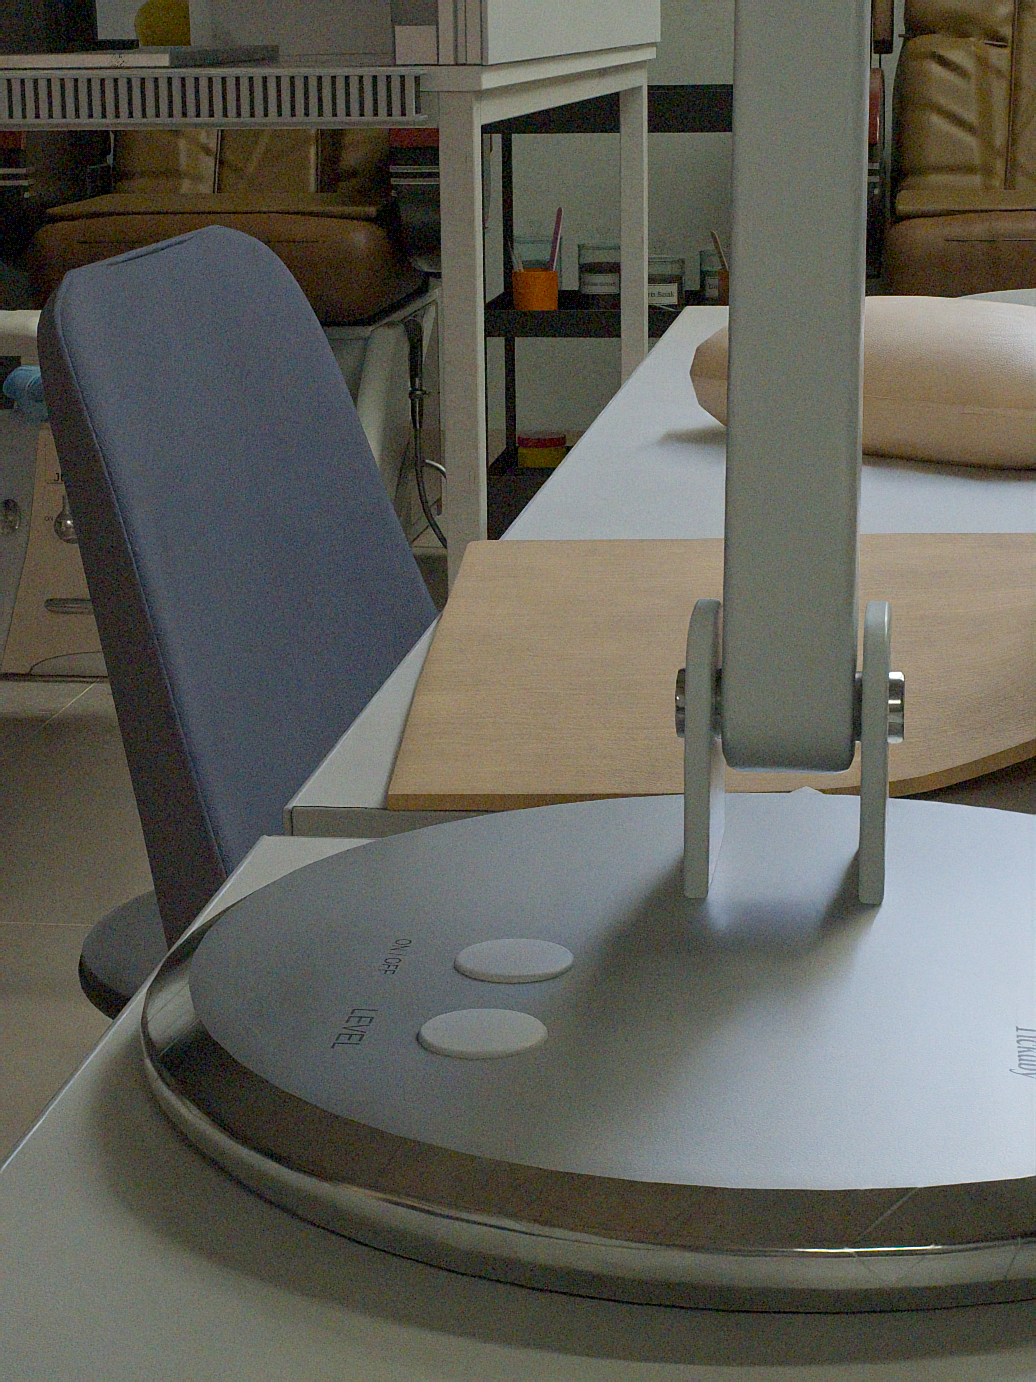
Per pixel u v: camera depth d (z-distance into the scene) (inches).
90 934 62.45
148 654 38.32
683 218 228.48
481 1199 15.12
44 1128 17.54
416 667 29.54
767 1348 14.55
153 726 38.57
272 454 48.88
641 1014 17.35
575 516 38.03
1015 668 27.38
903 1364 14.36
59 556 163.53
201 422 45.70
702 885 19.55
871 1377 14.23
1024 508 38.15
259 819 44.20
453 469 102.82
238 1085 16.56
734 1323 14.83
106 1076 18.38
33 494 163.40
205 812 38.16
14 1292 15.31
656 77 226.17
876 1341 14.61
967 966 18.12
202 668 42.61
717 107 168.16
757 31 19.33
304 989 17.87
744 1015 17.31
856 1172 14.98
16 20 102.43
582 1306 15.05
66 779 142.86
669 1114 15.79
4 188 185.36
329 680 49.64
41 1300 15.21
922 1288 14.66
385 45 123.69
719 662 20.13
